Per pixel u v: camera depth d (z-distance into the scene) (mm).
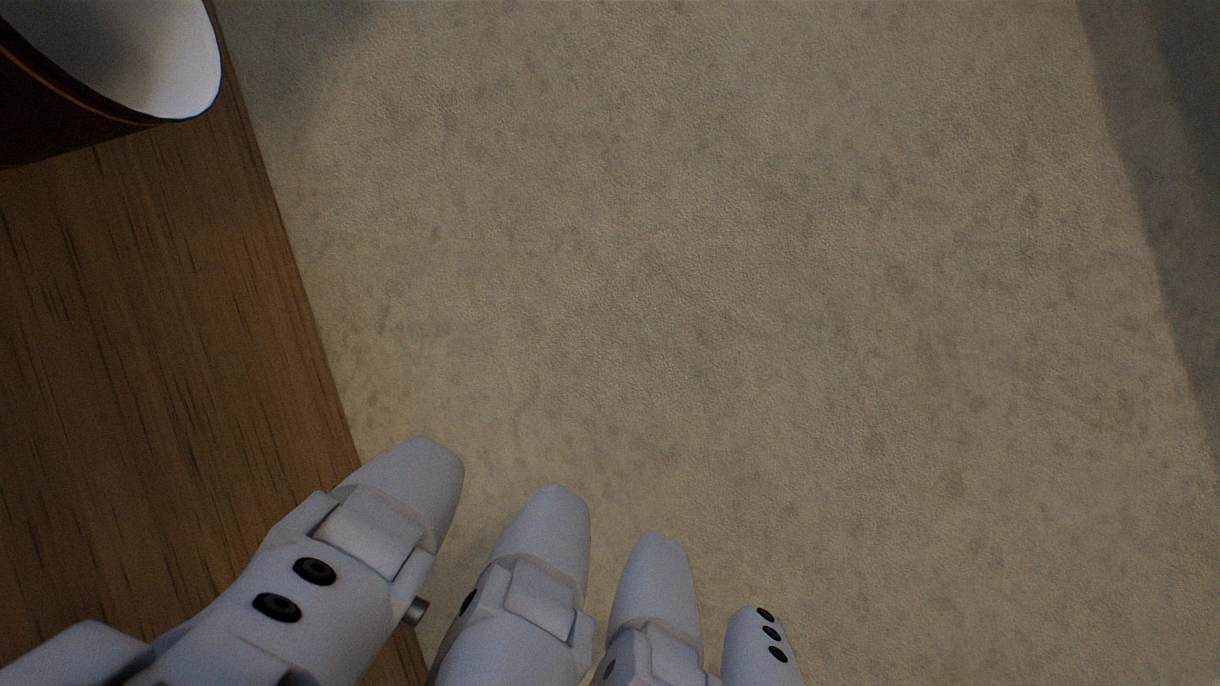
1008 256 328
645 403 365
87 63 282
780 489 355
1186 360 317
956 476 339
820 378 348
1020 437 333
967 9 324
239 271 355
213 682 51
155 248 315
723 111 348
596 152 361
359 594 71
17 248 262
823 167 341
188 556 288
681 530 366
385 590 75
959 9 325
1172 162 313
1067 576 333
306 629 62
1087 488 329
